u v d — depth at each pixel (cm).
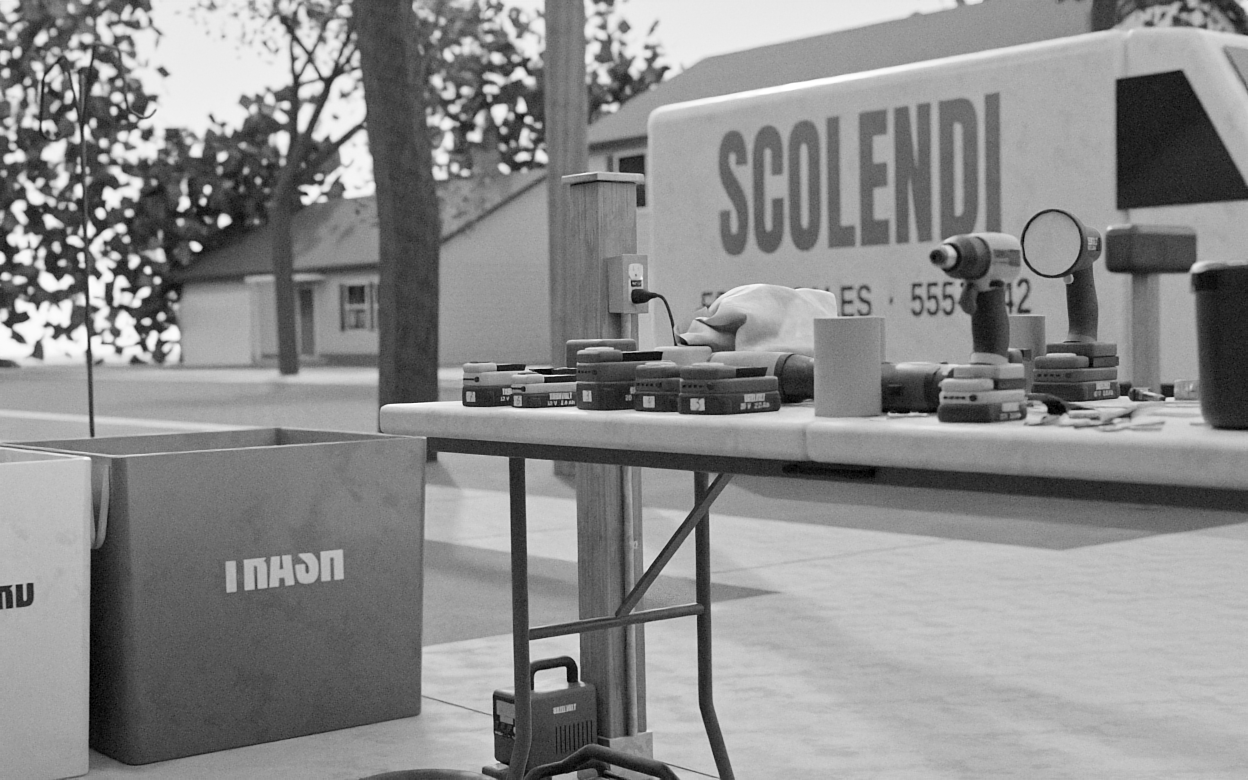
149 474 345.0
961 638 471.4
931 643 464.9
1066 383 230.8
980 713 380.4
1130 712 378.6
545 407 244.3
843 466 197.7
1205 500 162.2
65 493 334.4
